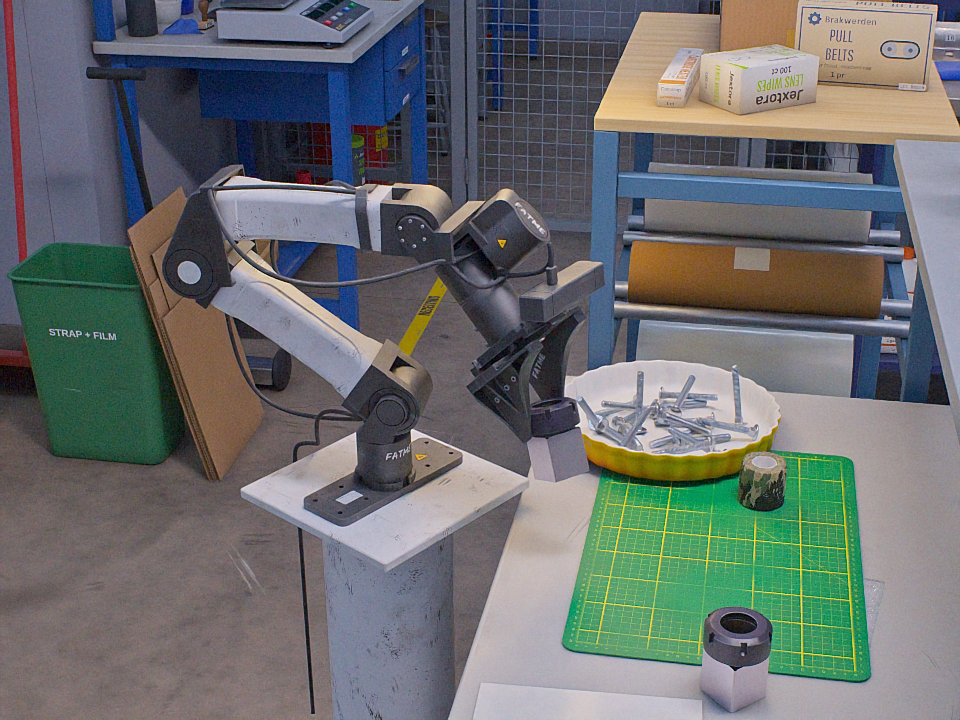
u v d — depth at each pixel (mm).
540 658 1404
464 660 2867
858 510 1652
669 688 1360
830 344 2406
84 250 3614
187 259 1529
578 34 7507
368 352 1576
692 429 1778
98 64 3885
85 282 3378
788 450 1784
